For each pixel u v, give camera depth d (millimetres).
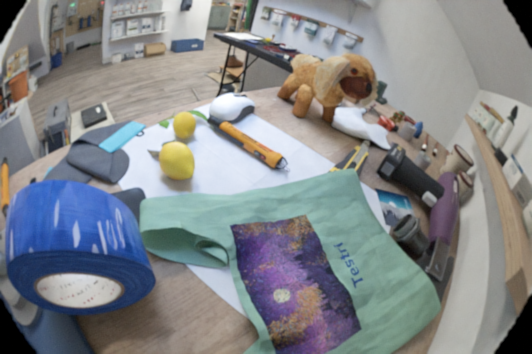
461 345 100
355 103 667
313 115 519
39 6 710
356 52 1286
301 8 1401
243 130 402
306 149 404
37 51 1554
